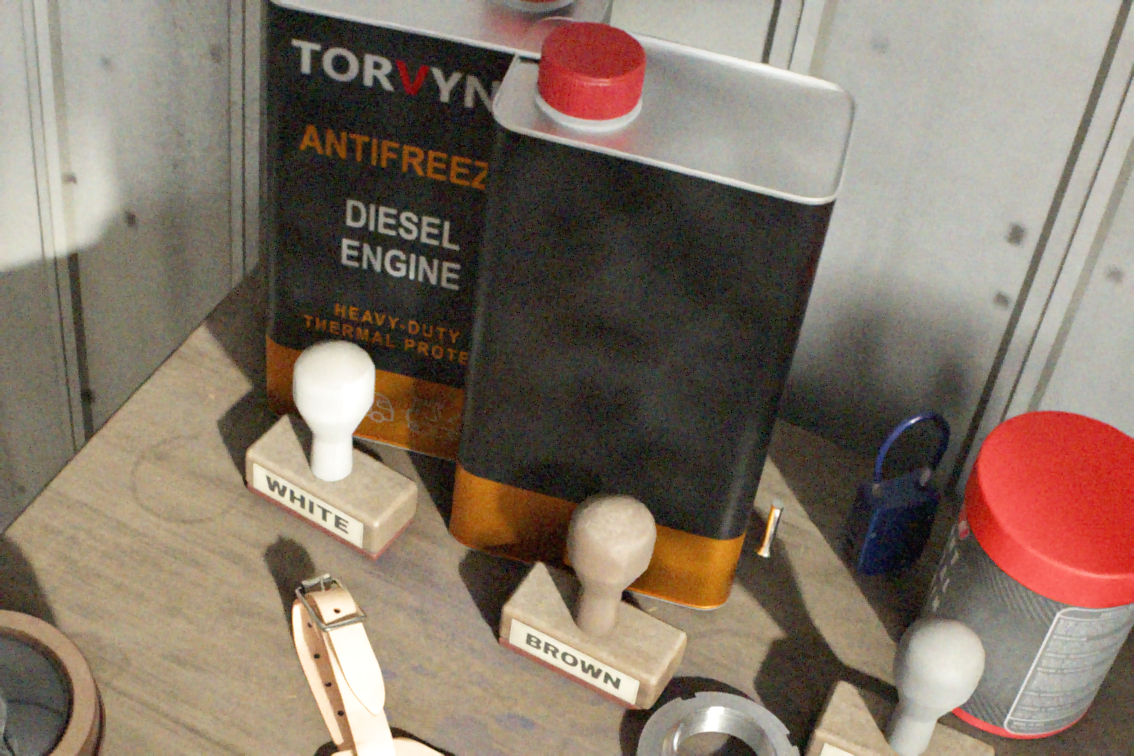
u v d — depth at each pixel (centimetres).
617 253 58.0
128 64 84.3
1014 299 70.7
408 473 72.8
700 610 70.2
